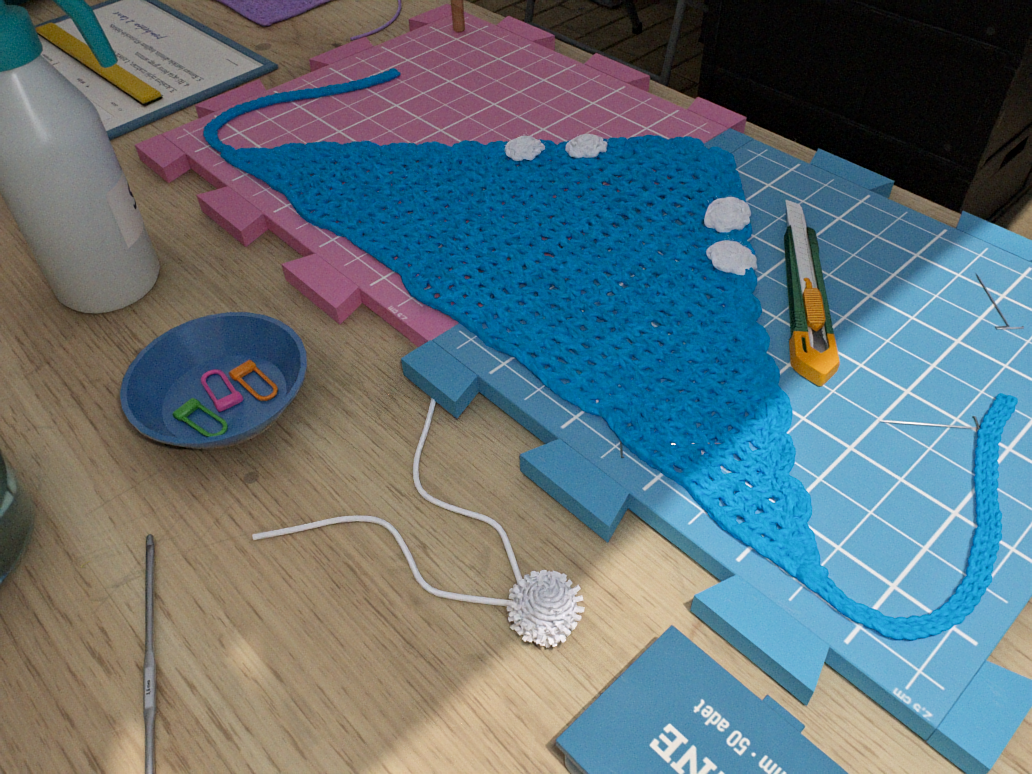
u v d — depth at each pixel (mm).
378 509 390
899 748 310
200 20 762
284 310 487
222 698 330
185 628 351
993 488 367
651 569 364
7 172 420
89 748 318
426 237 503
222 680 335
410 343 465
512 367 431
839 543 355
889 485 375
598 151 556
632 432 393
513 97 625
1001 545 352
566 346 433
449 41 692
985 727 301
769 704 302
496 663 337
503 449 412
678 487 377
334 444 417
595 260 482
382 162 562
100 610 358
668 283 468
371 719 323
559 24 2466
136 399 418
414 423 425
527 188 535
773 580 343
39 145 413
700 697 303
